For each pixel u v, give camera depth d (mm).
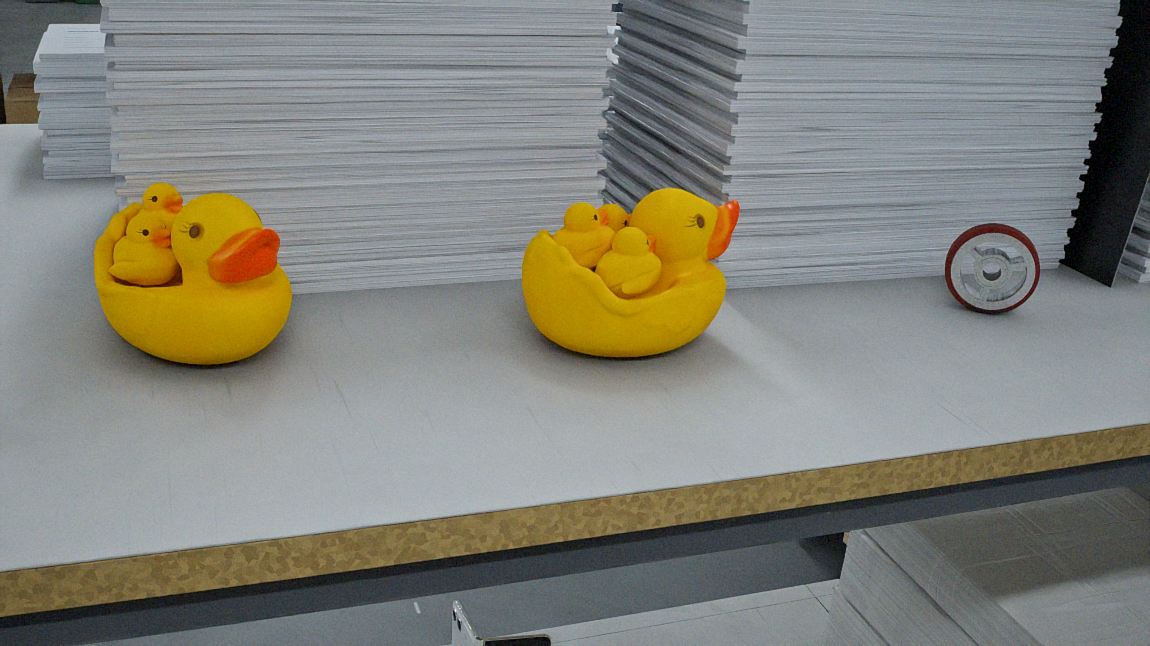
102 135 883
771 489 532
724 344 666
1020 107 775
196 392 564
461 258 724
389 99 668
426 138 686
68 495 470
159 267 574
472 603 1831
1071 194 821
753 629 1499
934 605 1203
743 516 551
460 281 730
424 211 701
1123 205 800
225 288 568
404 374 600
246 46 628
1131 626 1075
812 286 769
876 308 738
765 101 708
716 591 1905
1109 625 1075
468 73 678
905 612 1245
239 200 575
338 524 465
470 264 728
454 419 557
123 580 438
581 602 1853
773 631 1497
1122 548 1205
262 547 453
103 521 454
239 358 587
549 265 606
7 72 5411
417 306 689
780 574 1963
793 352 662
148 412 542
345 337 639
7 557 427
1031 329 722
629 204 869
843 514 574
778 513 558
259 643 1702
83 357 592
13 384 558
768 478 528
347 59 650
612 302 600
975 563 1164
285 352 615
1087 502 1293
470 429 548
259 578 458
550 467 520
